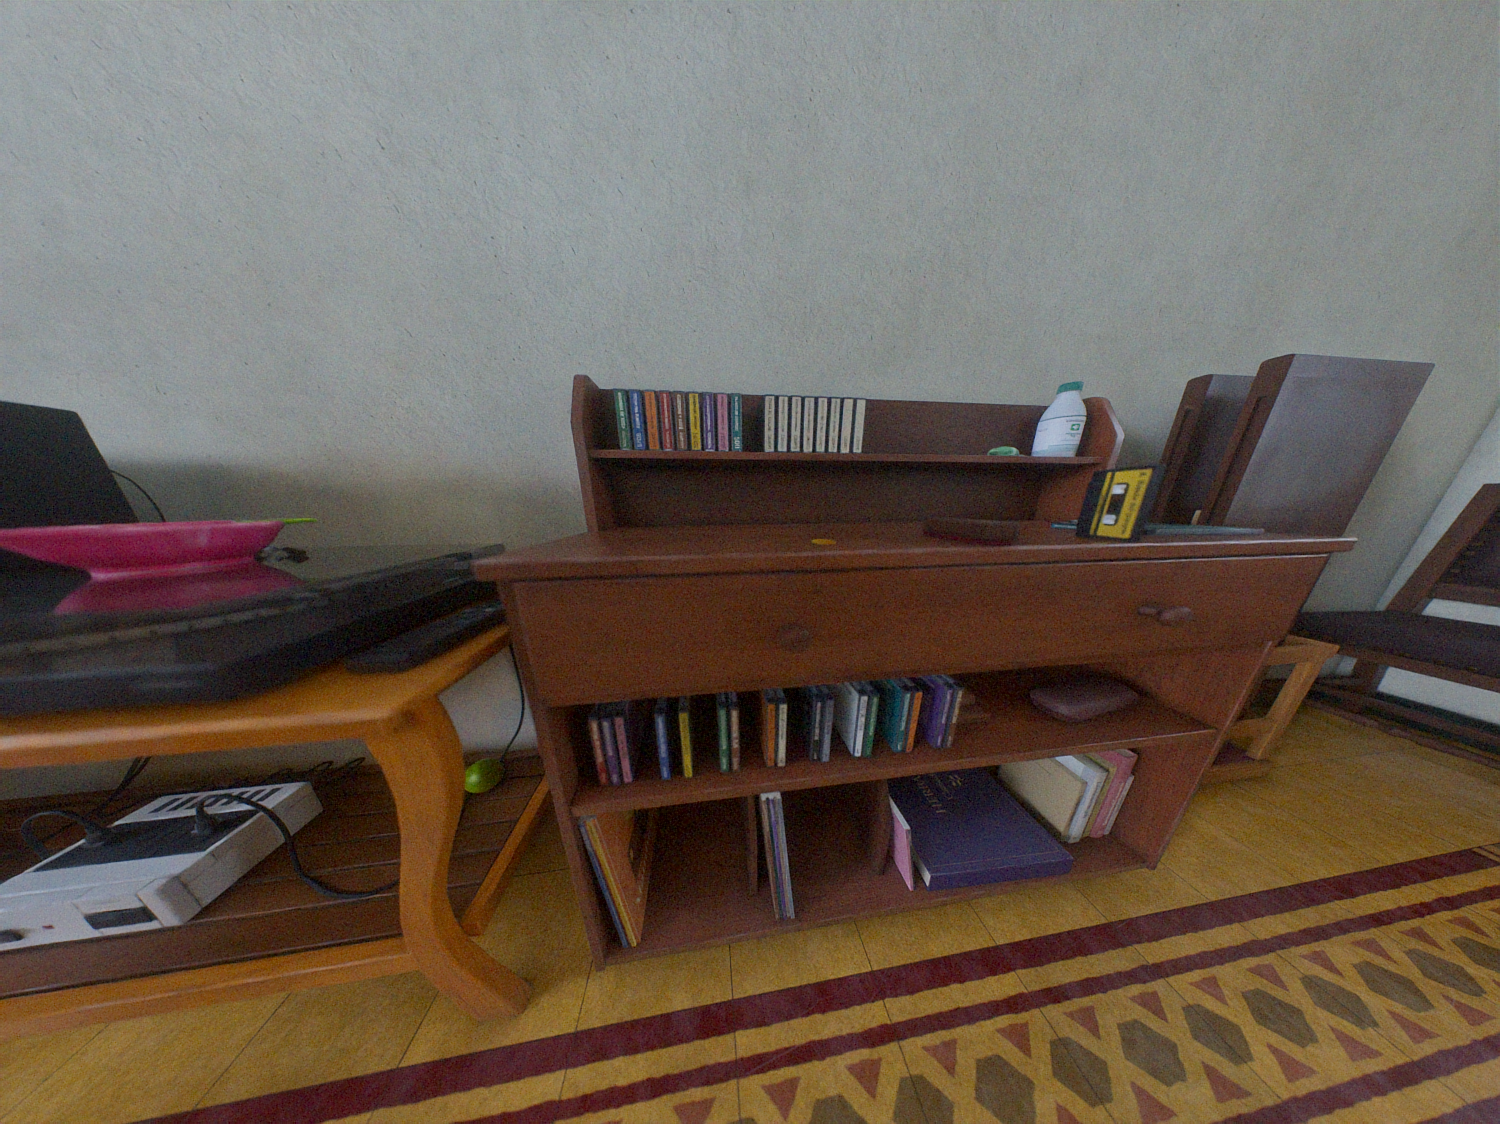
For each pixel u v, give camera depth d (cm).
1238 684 43.5
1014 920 50.5
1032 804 61.0
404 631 35.2
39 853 41.1
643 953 43.0
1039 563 32.1
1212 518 58.9
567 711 35.1
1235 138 55.9
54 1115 34.7
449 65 41.7
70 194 40.6
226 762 64.5
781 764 39.1
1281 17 51.8
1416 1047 38.6
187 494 51.1
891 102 48.5
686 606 28.1
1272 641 40.8
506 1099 35.6
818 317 55.5
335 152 42.6
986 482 65.4
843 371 58.5
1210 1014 41.2
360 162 43.1
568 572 25.5
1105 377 65.3
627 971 45.2
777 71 45.9
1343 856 59.3
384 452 52.9
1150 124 53.7
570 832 34.7
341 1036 39.8
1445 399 78.2
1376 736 89.1
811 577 28.8
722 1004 42.2
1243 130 55.7
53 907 35.5
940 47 47.4
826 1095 35.7
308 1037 39.7
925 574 30.3
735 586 28.1
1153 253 59.6
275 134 41.4
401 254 46.3
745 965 45.7
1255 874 56.5
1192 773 48.1
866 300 55.7
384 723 25.9
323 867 44.8
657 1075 37.0
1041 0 47.4
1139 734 44.5
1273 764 79.9
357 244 45.4
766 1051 38.6
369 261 46.0
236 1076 37.1
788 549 29.4
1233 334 66.3
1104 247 58.3
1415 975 44.4
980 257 56.1
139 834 42.9
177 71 39.0
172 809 46.3
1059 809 56.3
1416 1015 41.0
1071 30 48.8
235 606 28.1
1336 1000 42.3
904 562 29.2
